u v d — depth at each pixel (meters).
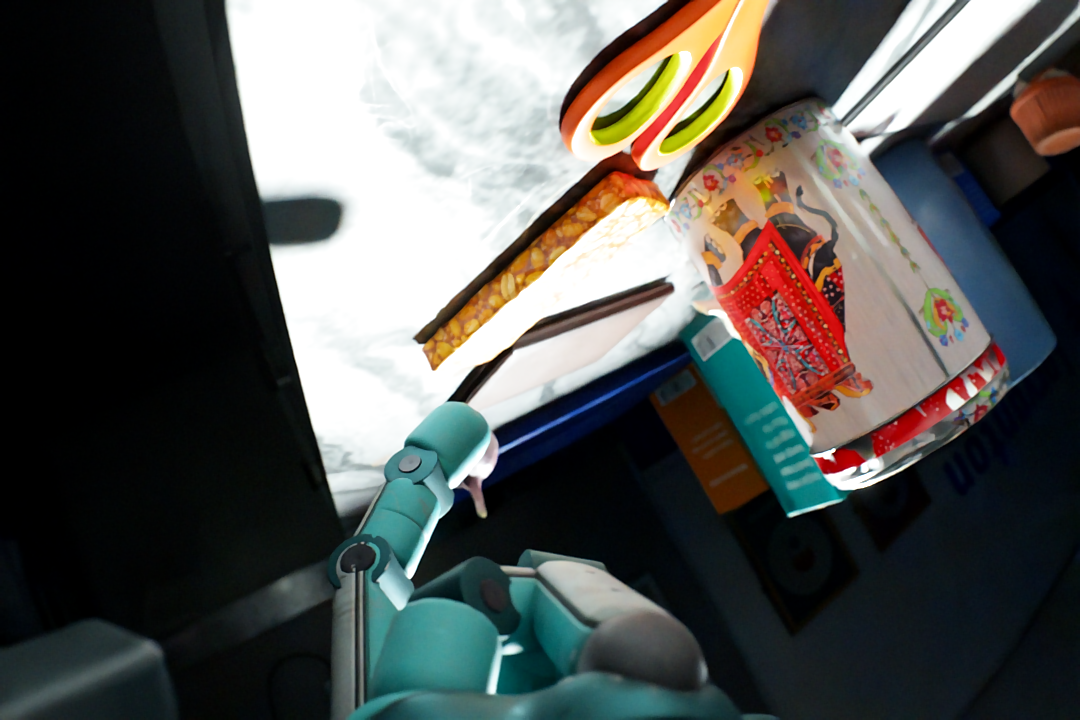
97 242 1.311
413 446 0.193
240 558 1.736
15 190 1.038
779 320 0.258
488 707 0.090
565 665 0.102
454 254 0.225
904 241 0.238
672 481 2.130
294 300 0.192
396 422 0.387
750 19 0.164
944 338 0.226
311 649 1.687
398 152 0.155
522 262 0.251
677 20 0.156
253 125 0.120
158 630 1.599
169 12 0.516
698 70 0.184
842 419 0.246
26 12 0.764
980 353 0.224
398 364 0.296
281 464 1.867
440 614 0.108
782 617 2.027
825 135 0.251
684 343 0.663
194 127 0.734
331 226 0.168
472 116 0.158
